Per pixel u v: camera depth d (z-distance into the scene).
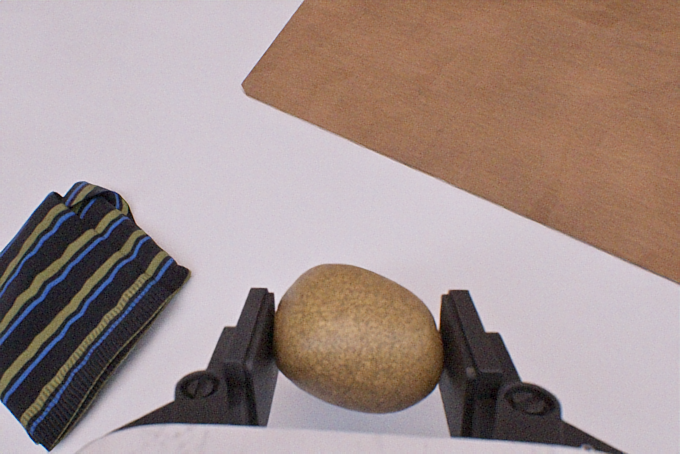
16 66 0.330
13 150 0.304
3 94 0.323
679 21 0.251
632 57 0.249
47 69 0.324
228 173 0.269
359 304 0.131
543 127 0.244
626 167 0.229
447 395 0.138
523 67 0.258
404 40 0.279
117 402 0.235
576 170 0.233
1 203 0.291
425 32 0.278
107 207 0.265
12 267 0.257
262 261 0.247
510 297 0.219
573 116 0.243
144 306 0.236
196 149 0.279
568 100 0.247
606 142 0.235
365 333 0.127
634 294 0.210
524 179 0.236
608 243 0.218
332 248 0.243
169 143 0.284
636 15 0.257
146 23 0.323
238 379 0.123
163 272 0.241
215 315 0.241
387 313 0.130
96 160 0.289
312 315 0.131
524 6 0.272
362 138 0.260
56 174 0.291
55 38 0.333
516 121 0.248
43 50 0.331
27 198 0.288
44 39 0.335
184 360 0.236
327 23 0.293
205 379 0.123
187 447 0.081
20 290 0.248
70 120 0.304
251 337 0.131
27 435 0.237
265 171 0.266
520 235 0.228
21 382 0.236
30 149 0.302
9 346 0.241
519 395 0.108
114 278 0.247
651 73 0.244
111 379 0.239
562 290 0.216
